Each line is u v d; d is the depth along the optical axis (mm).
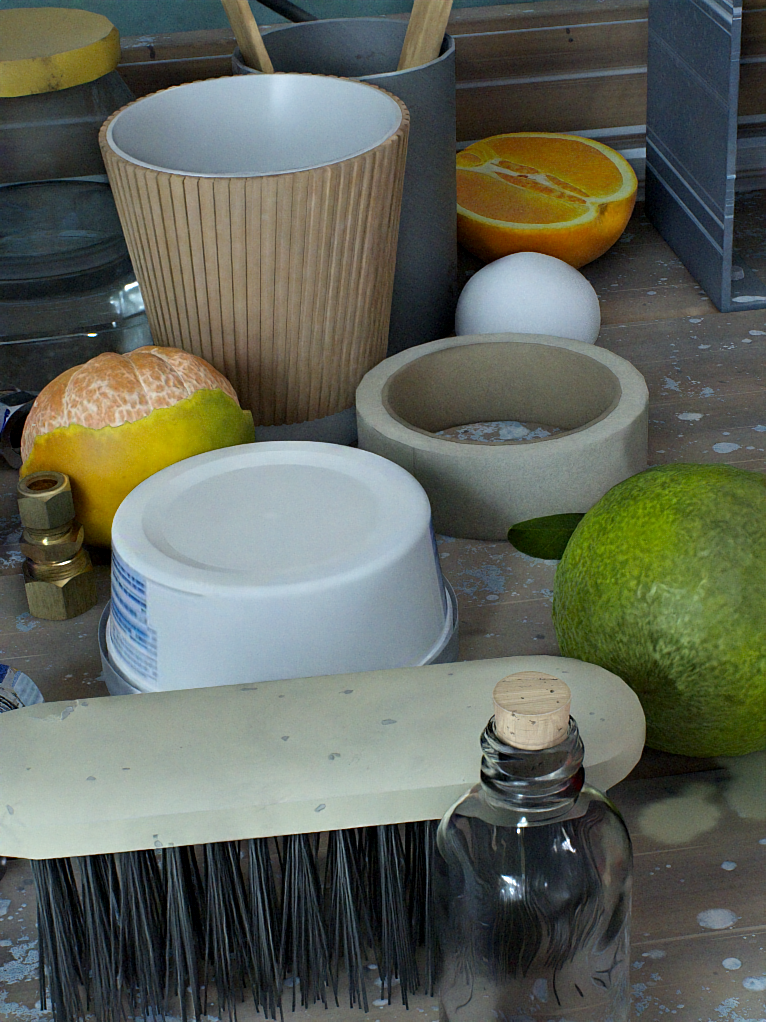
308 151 710
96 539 615
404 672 446
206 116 703
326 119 702
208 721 431
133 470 591
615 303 796
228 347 657
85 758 421
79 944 459
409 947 444
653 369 739
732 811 504
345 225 640
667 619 481
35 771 417
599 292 807
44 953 469
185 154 703
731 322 774
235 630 522
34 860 420
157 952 449
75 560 597
